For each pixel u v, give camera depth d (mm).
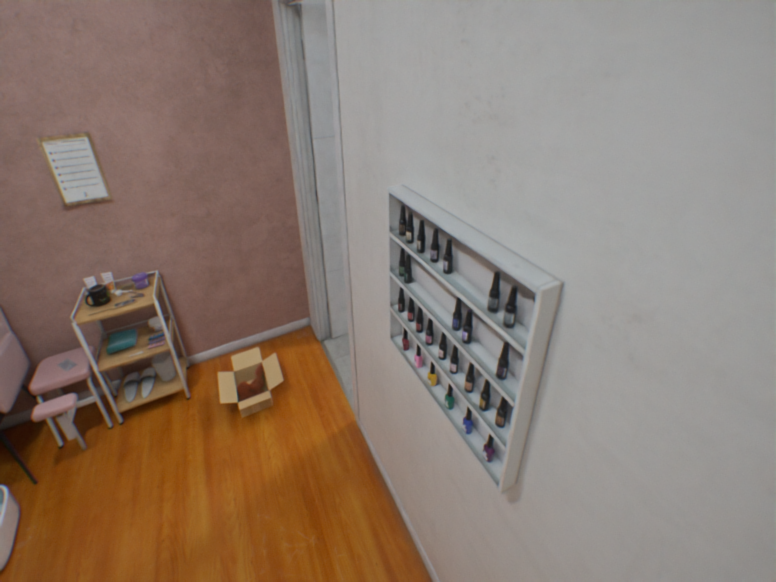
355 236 1636
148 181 2201
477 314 904
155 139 2137
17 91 1783
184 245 2441
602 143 536
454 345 981
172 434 2282
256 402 2273
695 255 459
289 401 2489
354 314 1906
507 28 648
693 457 512
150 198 2241
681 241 470
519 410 760
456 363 996
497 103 707
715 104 410
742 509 469
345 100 1413
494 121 724
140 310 2464
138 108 2043
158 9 1923
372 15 1082
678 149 452
